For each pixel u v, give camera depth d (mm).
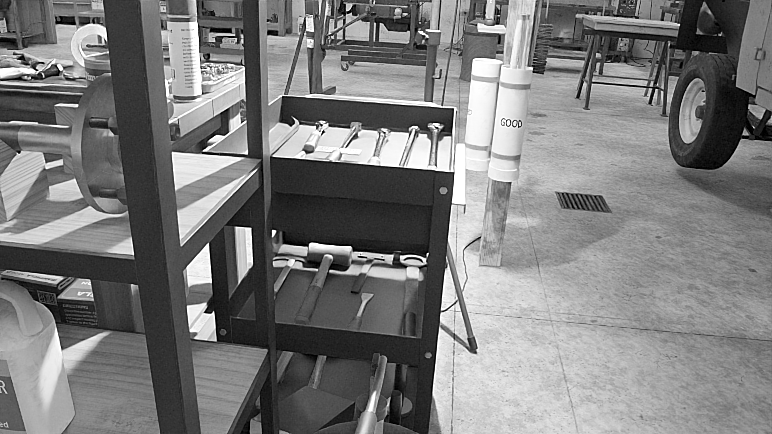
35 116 1053
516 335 2129
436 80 6651
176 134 785
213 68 1534
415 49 8934
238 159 992
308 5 4021
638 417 1757
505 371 1935
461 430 1678
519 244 2829
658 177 3886
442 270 1130
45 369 860
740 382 1928
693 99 3914
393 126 1556
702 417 1765
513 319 2225
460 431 1674
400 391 1499
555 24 9590
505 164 2290
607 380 1914
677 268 2679
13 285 819
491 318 2224
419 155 1354
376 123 1558
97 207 686
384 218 1140
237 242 1820
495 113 2350
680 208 3383
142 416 963
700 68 3640
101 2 6945
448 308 2265
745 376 1959
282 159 1081
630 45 9583
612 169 3988
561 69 7930
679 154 3877
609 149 4439
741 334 2196
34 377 838
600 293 2436
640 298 2413
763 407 1815
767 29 2790
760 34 2856
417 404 1262
